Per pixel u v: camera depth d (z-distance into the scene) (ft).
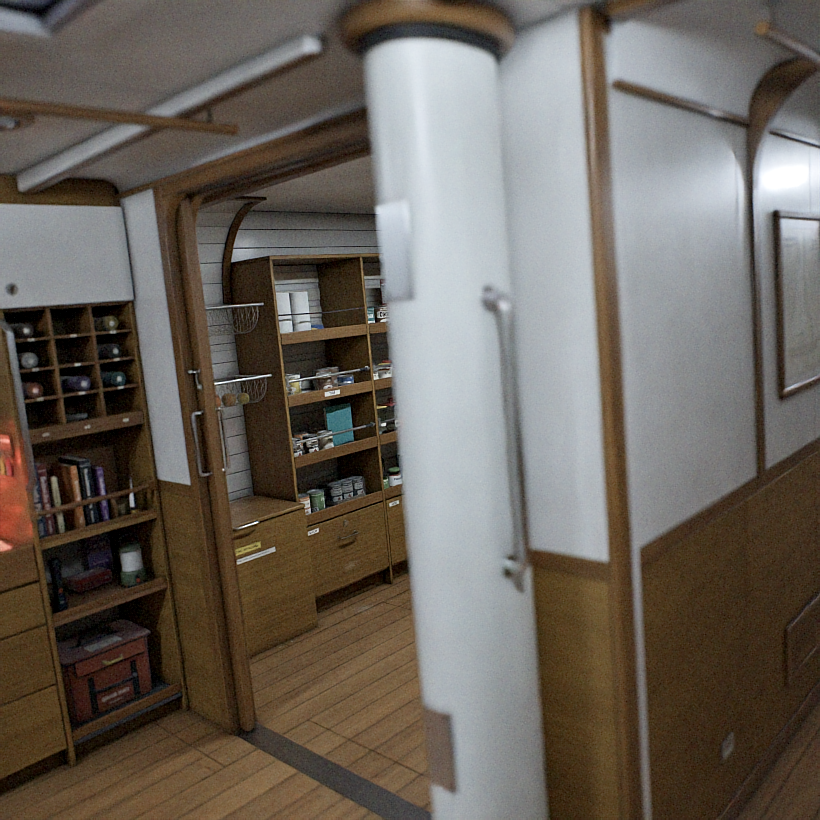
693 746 6.383
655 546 5.744
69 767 8.944
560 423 5.445
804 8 5.218
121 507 9.705
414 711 9.541
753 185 6.868
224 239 12.203
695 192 6.074
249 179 7.839
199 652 9.633
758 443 7.200
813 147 8.231
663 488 5.811
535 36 5.088
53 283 8.573
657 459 5.723
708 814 6.674
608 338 5.087
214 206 11.471
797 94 7.355
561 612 5.703
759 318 7.070
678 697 6.132
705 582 6.447
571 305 5.233
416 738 8.942
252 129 7.123
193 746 9.178
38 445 9.514
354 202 13.053
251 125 7.058
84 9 4.217
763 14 5.277
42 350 8.872
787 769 7.751
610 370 5.118
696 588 6.316
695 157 6.057
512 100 5.288
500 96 5.348
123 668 9.741
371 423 13.485
